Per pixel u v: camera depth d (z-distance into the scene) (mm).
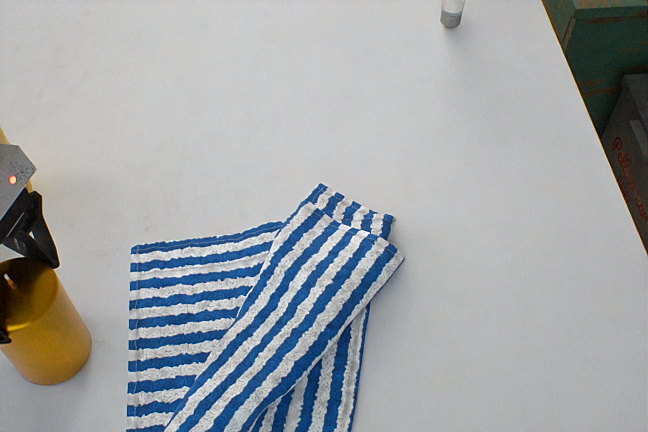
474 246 722
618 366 644
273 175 780
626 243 722
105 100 851
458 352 654
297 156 795
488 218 742
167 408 621
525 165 784
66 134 819
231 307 679
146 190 770
